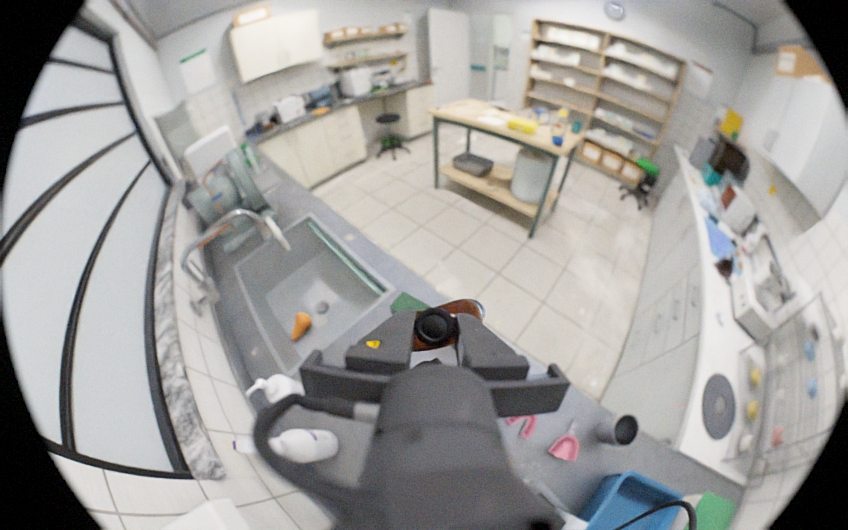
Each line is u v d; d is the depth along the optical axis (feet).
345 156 8.693
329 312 2.908
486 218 7.182
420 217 7.272
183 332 1.120
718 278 2.075
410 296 2.101
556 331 4.765
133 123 1.370
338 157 8.480
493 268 5.958
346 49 7.198
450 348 1.885
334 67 7.401
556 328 4.812
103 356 0.362
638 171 7.781
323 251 3.591
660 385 2.028
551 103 9.458
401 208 7.588
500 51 15.748
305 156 7.403
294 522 0.585
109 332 0.489
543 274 5.781
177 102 3.759
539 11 6.406
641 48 4.770
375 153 10.386
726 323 1.606
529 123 4.752
